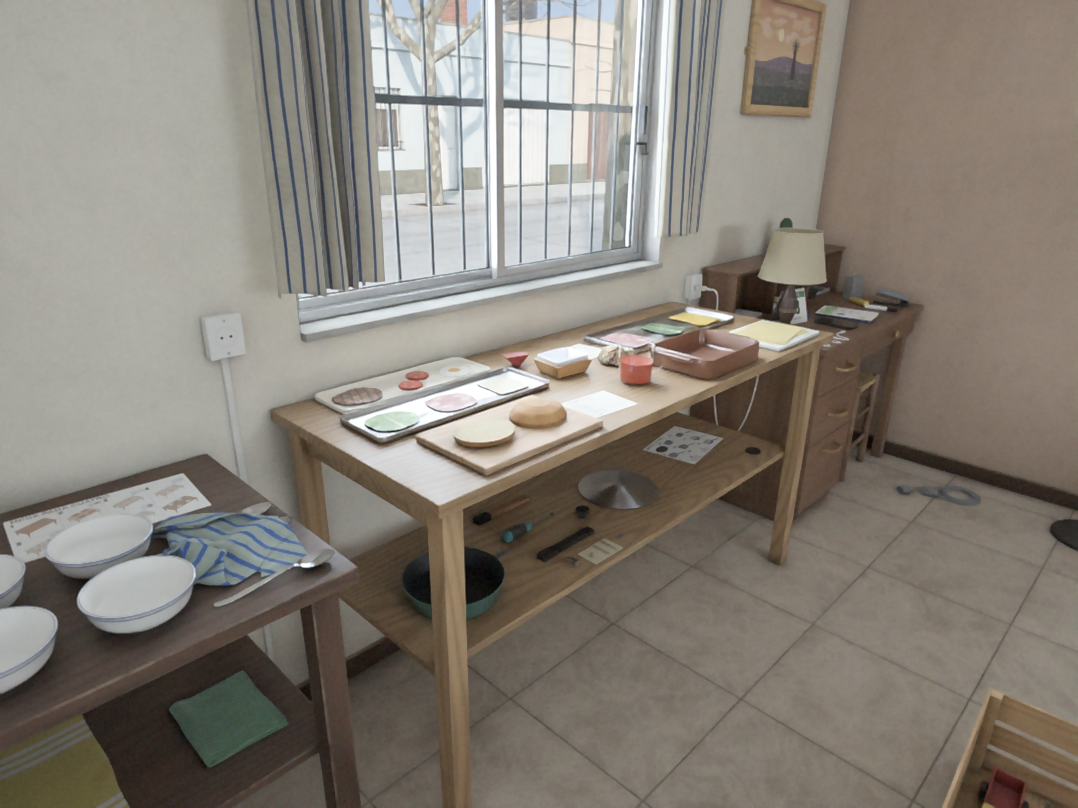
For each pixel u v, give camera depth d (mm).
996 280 2957
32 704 863
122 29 1236
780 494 2479
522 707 1919
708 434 2555
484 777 1709
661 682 2010
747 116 2735
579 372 1868
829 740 1825
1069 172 2701
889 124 3093
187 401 1483
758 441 2504
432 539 1300
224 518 1241
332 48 1389
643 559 2586
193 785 1196
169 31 1287
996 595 2407
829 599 2376
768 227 3084
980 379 3092
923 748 1804
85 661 933
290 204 1435
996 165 2858
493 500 2085
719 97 2569
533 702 1934
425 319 1876
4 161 1167
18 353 1250
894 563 2580
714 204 2731
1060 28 2615
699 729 1854
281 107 1366
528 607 1620
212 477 1425
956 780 1434
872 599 2379
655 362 1928
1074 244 2746
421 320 1867
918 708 1930
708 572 2514
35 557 1154
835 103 3227
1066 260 2776
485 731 1839
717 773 1727
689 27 2142
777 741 1820
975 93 2847
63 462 1346
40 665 889
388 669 2046
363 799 1649
